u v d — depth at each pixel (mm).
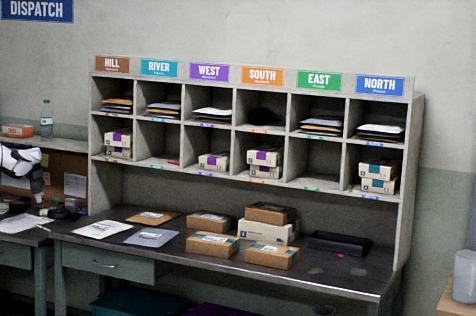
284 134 3082
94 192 3582
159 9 3598
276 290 3592
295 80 3022
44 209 3812
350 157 3075
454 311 2490
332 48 3272
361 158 3269
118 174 3768
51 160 3994
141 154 3460
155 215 3565
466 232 3164
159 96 3553
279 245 3064
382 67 3194
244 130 3155
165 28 3602
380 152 3228
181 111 3268
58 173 3989
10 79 4055
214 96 3518
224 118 3208
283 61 3378
